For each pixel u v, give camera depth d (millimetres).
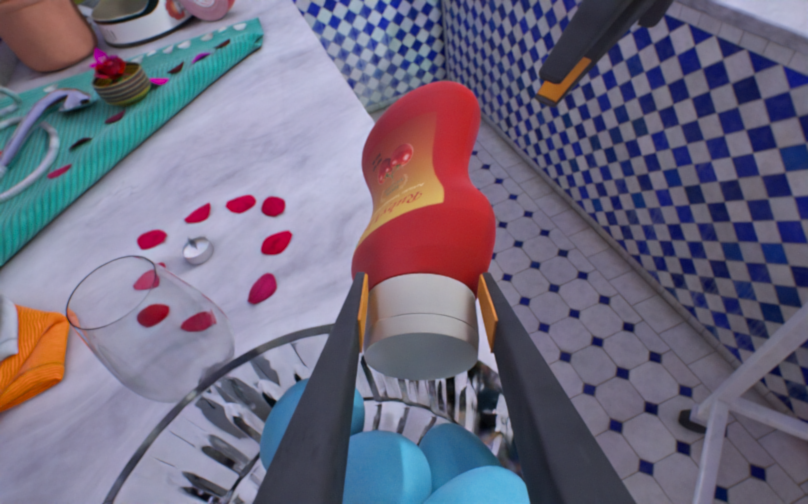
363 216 606
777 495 973
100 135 798
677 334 1240
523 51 1507
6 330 507
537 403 124
